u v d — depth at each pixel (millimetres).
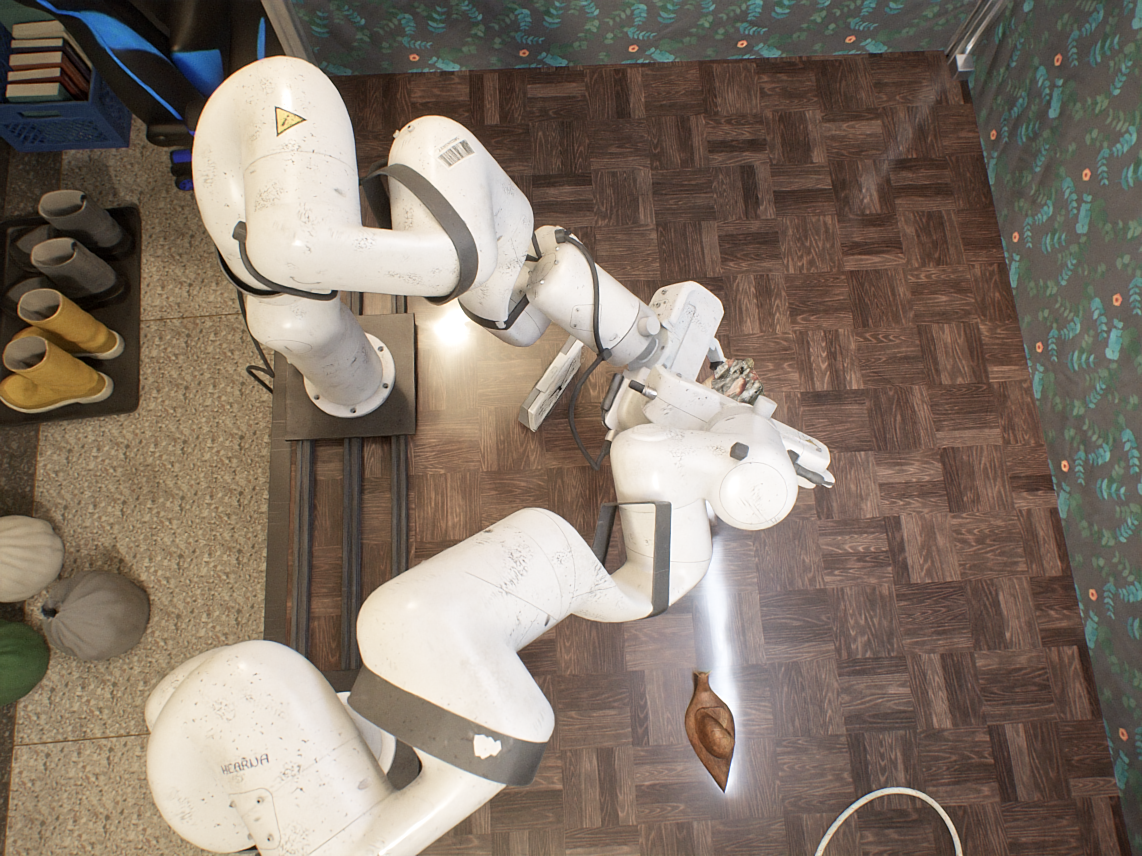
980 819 1061
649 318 876
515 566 561
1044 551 1151
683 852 1049
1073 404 1122
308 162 610
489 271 691
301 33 1235
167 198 2256
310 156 612
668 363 937
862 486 1173
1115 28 1007
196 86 1704
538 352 1223
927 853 1051
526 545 576
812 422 1197
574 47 1312
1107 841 1055
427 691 501
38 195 2257
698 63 1355
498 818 1058
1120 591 1048
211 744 514
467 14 1231
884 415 1201
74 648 1793
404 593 524
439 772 497
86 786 1870
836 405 1204
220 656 531
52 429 2086
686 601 1130
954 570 1143
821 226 1279
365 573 1138
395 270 643
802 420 1198
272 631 1120
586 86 1342
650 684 1102
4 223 2203
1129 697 1041
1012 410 1204
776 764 1077
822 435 1192
